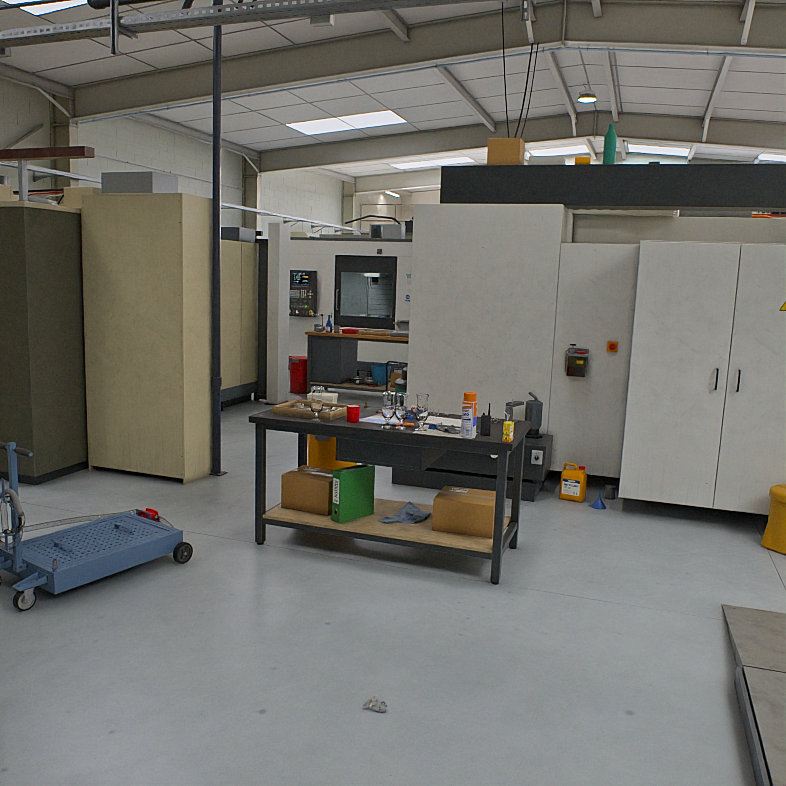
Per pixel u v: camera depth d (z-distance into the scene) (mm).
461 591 3963
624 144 18423
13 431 5531
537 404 5791
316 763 2508
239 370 9144
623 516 5349
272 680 3020
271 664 3145
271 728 2695
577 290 5787
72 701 2805
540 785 2433
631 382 5179
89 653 3167
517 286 5937
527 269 5891
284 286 9261
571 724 2783
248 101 12705
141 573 4036
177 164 14715
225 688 2946
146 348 5680
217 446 6037
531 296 5911
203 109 13068
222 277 8589
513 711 2859
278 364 9291
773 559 4574
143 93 10945
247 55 10280
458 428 4248
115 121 12895
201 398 5861
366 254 11943
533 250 5854
